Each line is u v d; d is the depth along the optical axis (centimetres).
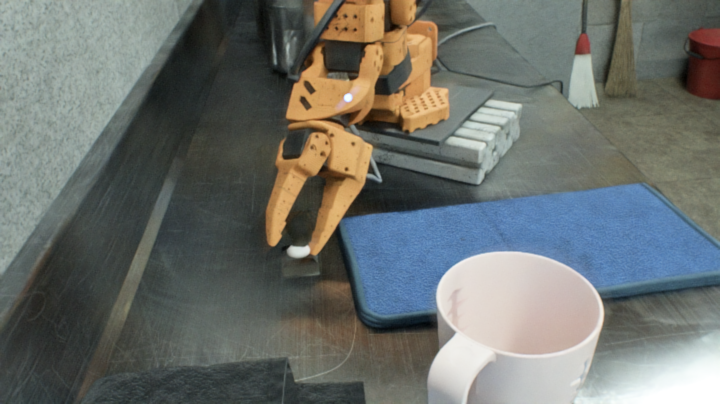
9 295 32.3
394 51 54.6
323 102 49.1
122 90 58.5
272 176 63.8
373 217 55.2
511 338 39.3
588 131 69.5
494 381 31.1
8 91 37.3
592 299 33.5
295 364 40.6
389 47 54.4
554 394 31.3
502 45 99.0
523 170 62.3
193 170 65.8
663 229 51.2
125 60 60.1
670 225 51.6
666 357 39.6
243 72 93.4
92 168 44.9
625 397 37.0
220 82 89.9
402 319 43.1
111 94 55.4
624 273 46.4
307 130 47.2
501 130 63.0
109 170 46.8
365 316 43.6
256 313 45.3
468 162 60.1
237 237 54.1
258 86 87.7
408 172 63.1
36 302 33.9
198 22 86.5
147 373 38.2
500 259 37.1
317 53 50.8
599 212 54.0
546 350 38.2
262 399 36.3
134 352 42.3
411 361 40.4
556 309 36.9
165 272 50.2
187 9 87.7
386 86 56.0
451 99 67.5
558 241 50.5
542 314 37.8
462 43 100.9
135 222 51.9
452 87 70.7
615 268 47.0
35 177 39.8
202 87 85.6
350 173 48.7
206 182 63.3
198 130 75.0
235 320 44.7
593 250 49.1
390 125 62.2
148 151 57.4
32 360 32.9
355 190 50.3
